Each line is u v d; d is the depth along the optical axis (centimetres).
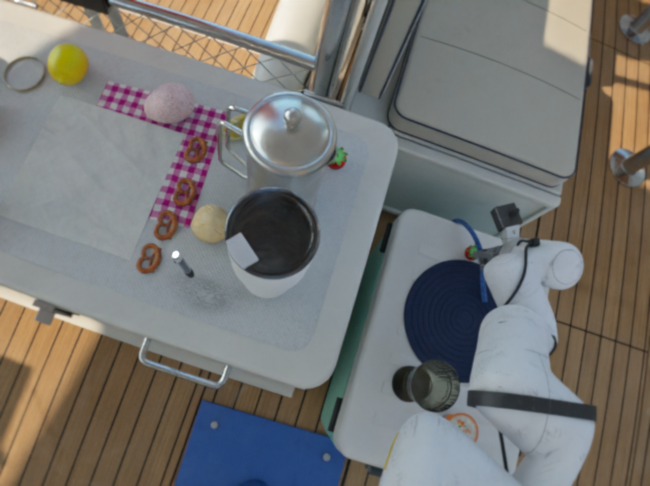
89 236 66.1
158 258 66.1
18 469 109.6
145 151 70.5
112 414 116.2
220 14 210.1
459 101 98.9
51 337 119.0
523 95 101.3
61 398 115.5
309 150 50.6
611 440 131.7
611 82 167.5
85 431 114.3
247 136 50.9
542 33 107.2
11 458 110.0
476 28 104.6
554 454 45.2
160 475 114.0
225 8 211.3
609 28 175.1
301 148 50.3
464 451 43.4
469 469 42.6
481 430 92.1
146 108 68.6
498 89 100.7
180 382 120.6
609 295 144.0
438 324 96.0
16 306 119.7
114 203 67.7
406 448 42.4
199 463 115.0
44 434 112.6
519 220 81.9
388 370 92.8
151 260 66.2
